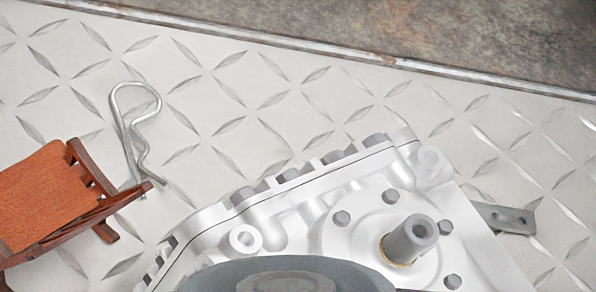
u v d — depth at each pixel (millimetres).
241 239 534
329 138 766
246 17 802
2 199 617
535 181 802
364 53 815
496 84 844
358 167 570
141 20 771
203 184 713
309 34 812
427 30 853
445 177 599
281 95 773
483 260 584
